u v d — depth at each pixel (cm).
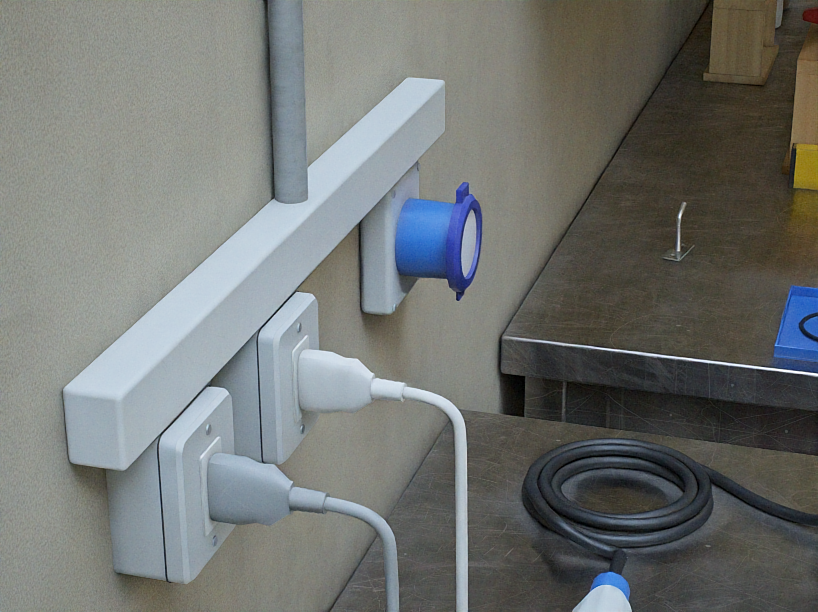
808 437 163.4
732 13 240.0
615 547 128.3
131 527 86.8
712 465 142.1
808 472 140.9
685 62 253.7
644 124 226.4
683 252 184.3
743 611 122.5
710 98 237.0
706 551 129.9
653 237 189.2
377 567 128.0
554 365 165.1
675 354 161.7
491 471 141.3
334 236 106.3
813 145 202.7
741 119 228.2
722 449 144.6
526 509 135.7
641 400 167.0
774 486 138.8
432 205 121.7
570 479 140.0
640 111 233.4
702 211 196.6
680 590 125.0
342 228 107.6
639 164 211.7
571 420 170.0
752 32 240.2
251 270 93.7
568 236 189.6
